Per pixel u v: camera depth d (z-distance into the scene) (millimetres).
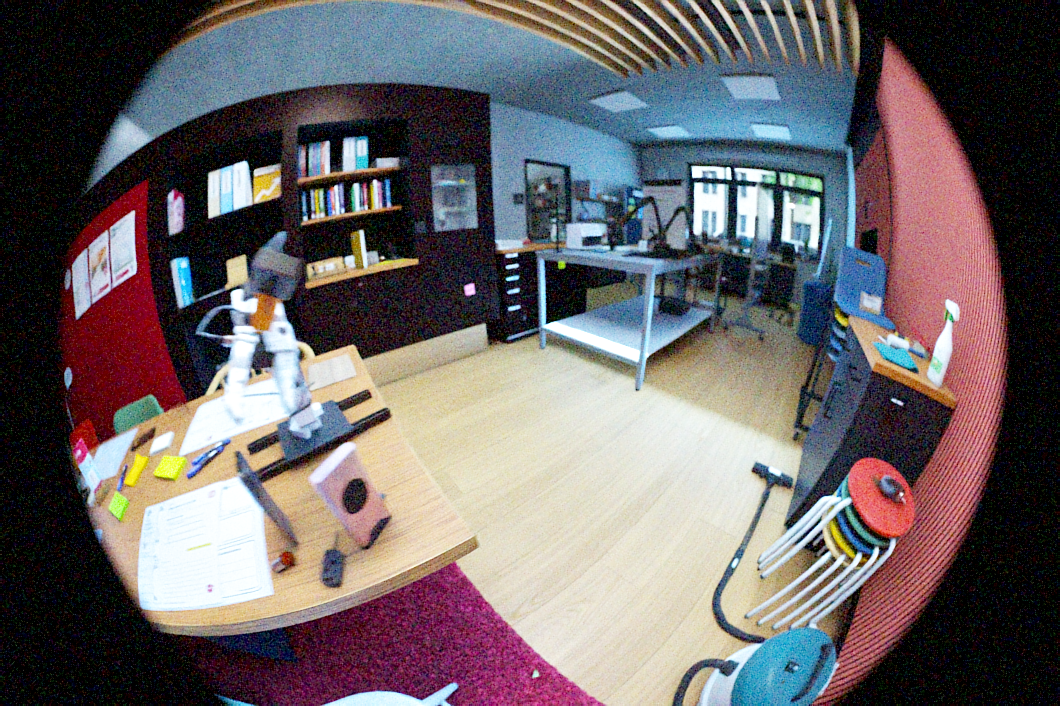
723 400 1784
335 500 253
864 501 316
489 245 2299
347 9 688
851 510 343
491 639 600
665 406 1795
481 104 1795
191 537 172
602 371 2276
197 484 283
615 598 737
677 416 1685
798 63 857
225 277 1313
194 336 1080
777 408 1604
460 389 2096
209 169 903
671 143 4613
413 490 403
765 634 408
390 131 1691
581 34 1304
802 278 3711
